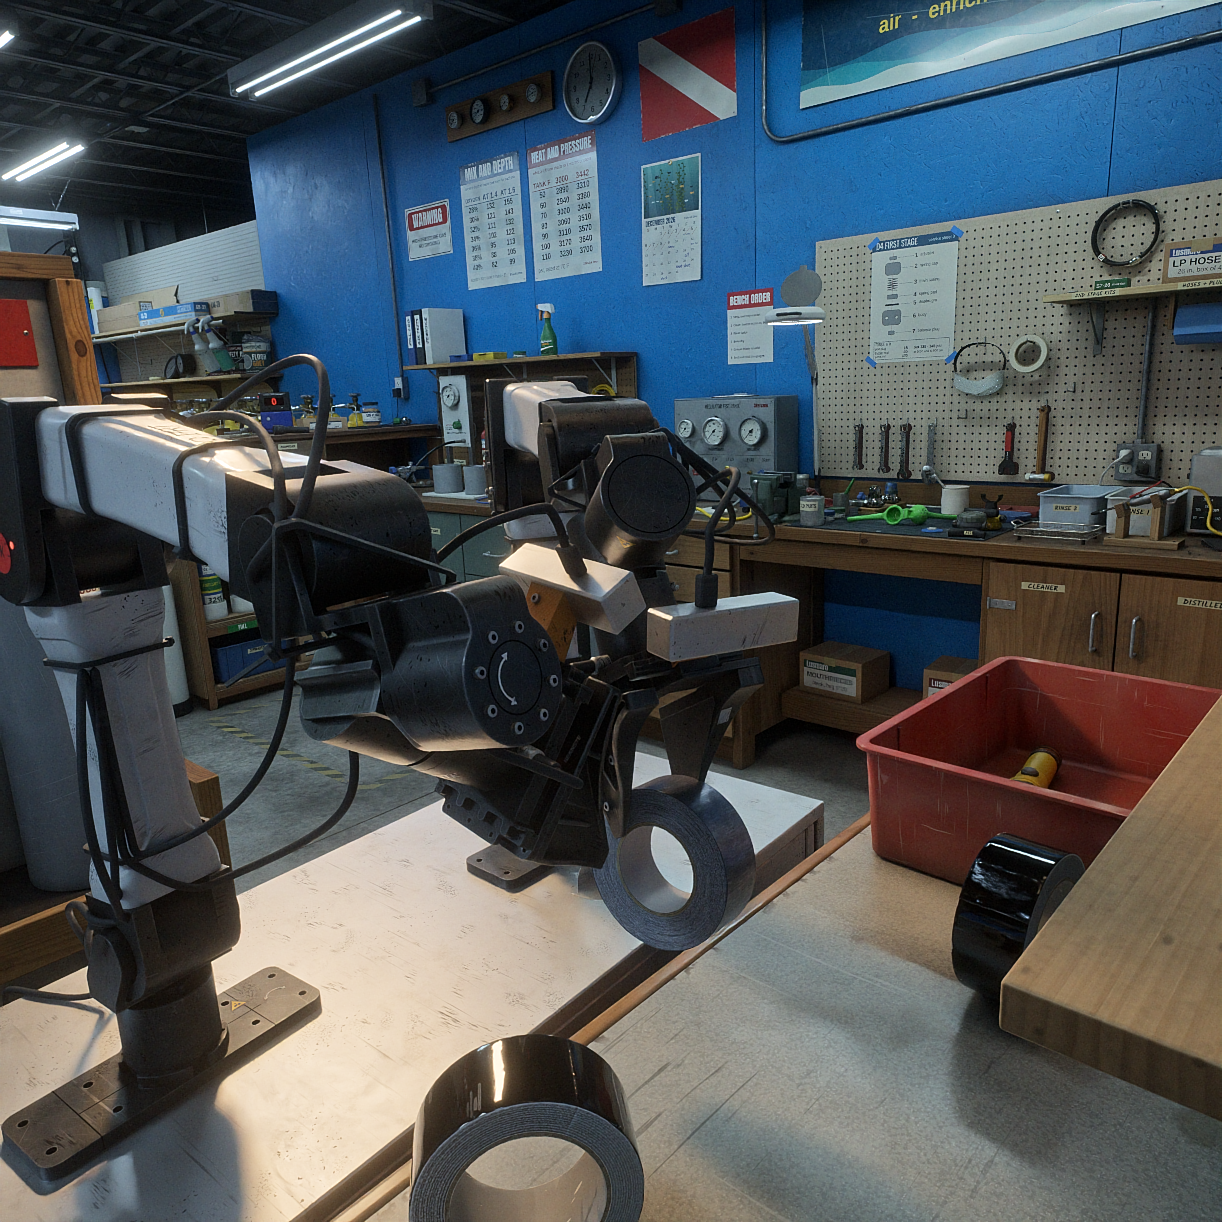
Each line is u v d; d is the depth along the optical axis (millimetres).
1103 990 301
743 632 519
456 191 4566
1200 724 516
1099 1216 507
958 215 3036
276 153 5510
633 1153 462
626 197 3896
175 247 6552
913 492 3298
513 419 805
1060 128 2796
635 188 3857
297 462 456
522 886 884
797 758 3442
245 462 444
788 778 3274
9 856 1569
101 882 542
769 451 3469
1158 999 296
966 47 2918
